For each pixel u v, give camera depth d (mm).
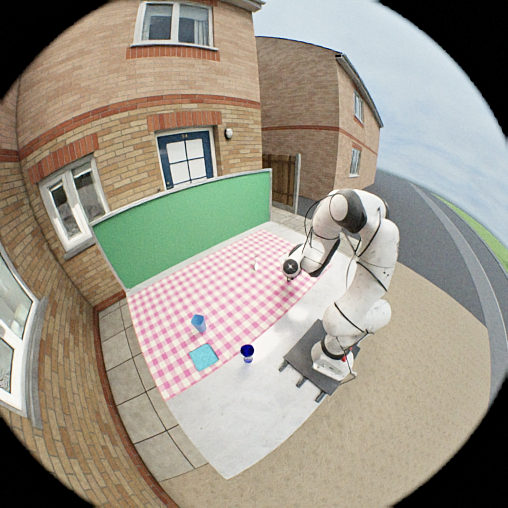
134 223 878
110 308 1863
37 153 463
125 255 917
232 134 2015
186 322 827
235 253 1314
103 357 1253
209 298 961
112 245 826
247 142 2245
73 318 1071
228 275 1115
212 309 896
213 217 1277
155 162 1579
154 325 802
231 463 272
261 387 548
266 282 1044
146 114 1168
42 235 866
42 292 686
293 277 786
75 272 1365
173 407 461
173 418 889
